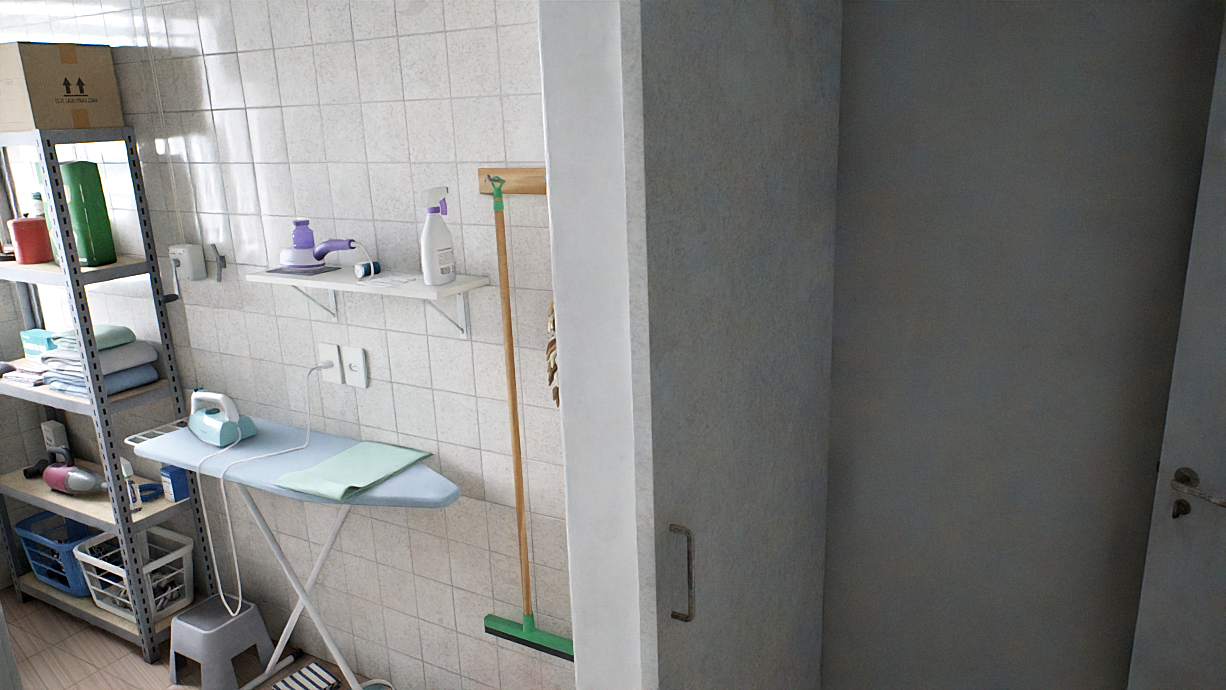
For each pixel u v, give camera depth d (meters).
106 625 3.077
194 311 2.834
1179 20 1.661
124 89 2.725
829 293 2.040
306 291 2.532
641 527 1.353
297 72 2.326
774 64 1.577
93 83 2.640
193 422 2.627
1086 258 1.843
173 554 3.043
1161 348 1.815
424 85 2.120
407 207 2.248
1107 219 1.805
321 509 2.757
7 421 3.453
